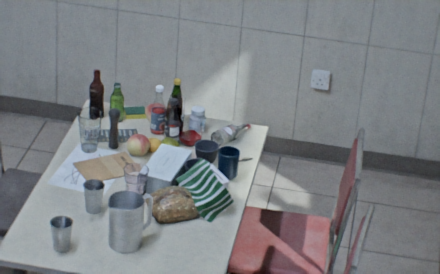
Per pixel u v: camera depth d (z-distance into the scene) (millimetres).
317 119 5823
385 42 5571
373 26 5544
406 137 5784
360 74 5670
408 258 5266
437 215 5585
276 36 5654
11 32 5895
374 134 5806
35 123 6058
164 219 3990
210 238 3959
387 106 5724
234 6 5620
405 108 5712
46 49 5905
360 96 5724
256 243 4454
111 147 4399
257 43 5688
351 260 3754
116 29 5785
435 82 5621
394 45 5570
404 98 5688
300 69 5713
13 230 3918
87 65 5907
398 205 5636
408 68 5612
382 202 5648
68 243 3824
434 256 5294
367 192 5716
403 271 5179
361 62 5640
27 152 5809
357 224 5471
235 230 4010
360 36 5579
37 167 5697
